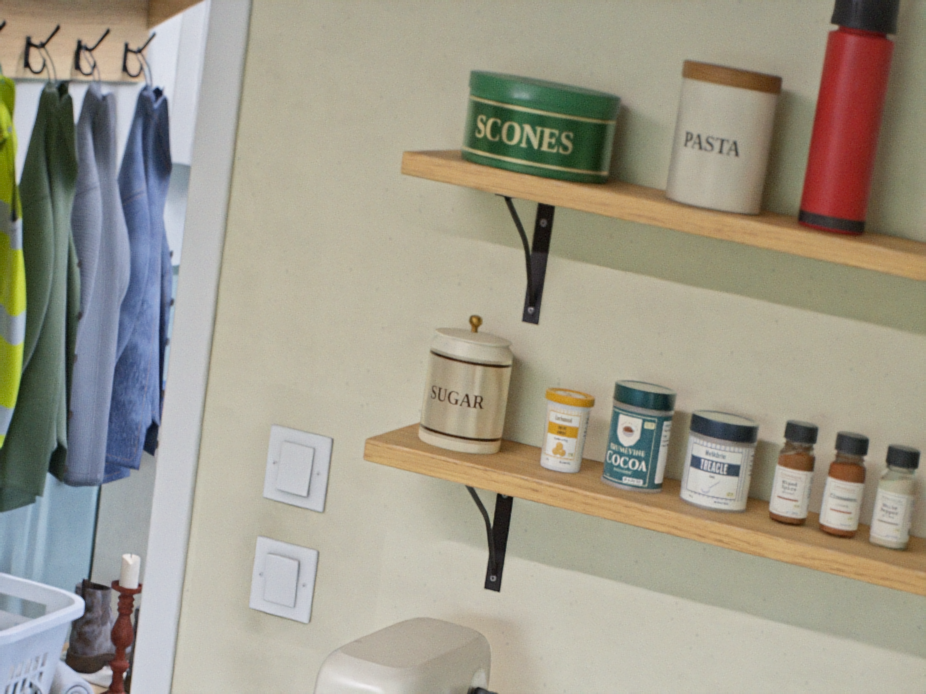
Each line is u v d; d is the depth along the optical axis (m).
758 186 2.990
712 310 3.156
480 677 3.053
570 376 3.228
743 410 3.160
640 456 3.064
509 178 3.001
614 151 3.169
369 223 3.290
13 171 5.136
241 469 3.399
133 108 5.860
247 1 3.290
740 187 2.972
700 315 3.162
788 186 3.103
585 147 3.020
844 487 2.998
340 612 3.379
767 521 3.034
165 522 3.431
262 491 3.393
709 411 3.084
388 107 3.260
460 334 3.121
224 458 3.405
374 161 3.276
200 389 3.387
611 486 3.078
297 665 3.411
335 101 3.283
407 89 3.248
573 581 3.265
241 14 3.295
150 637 3.463
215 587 3.435
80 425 5.596
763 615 3.187
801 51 3.076
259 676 3.432
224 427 3.398
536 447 3.245
